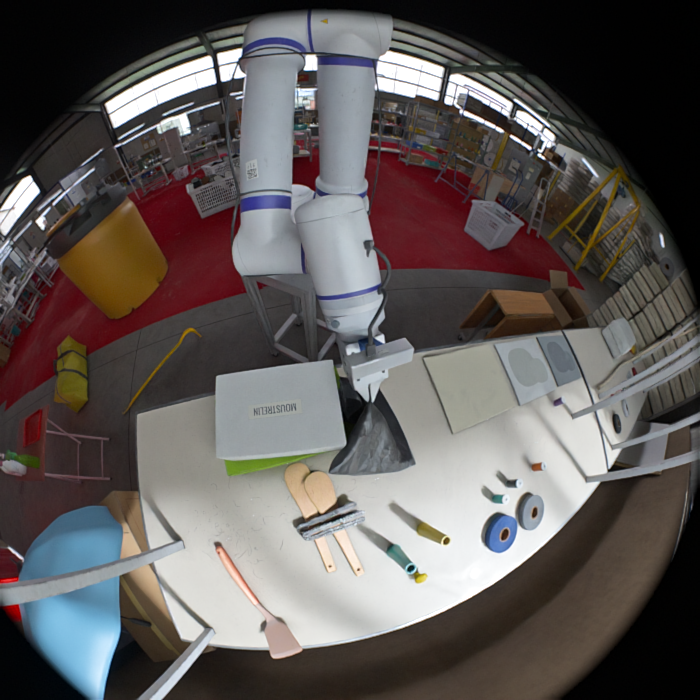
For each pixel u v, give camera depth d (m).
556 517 0.452
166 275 1.861
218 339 1.551
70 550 0.262
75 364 1.302
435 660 0.455
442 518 0.496
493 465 0.537
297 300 1.339
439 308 1.658
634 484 0.499
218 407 0.414
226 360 1.491
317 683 0.462
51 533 0.271
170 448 0.557
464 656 0.403
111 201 0.821
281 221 0.323
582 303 1.313
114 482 1.171
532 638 0.277
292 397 0.420
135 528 0.635
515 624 0.424
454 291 1.740
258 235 0.326
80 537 0.318
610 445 0.515
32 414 0.619
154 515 0.487
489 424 0.579
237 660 0.615
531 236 2.531
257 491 0.527
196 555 0.458
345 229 0.228
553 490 0.489
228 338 1.552
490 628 0.496
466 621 0.637
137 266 1.444
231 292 1.710
